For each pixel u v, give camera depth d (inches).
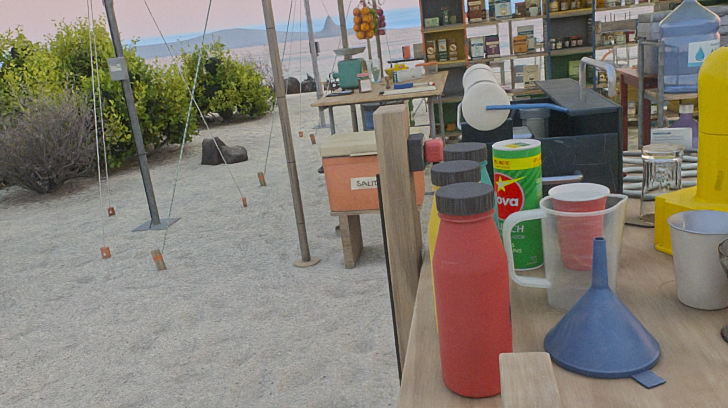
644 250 34.52
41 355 96.39
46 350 97.91
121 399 81.13
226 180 208.62
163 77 266.83
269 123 344.27
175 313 106.18
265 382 81.14
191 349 92.59
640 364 23.15
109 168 240.04
